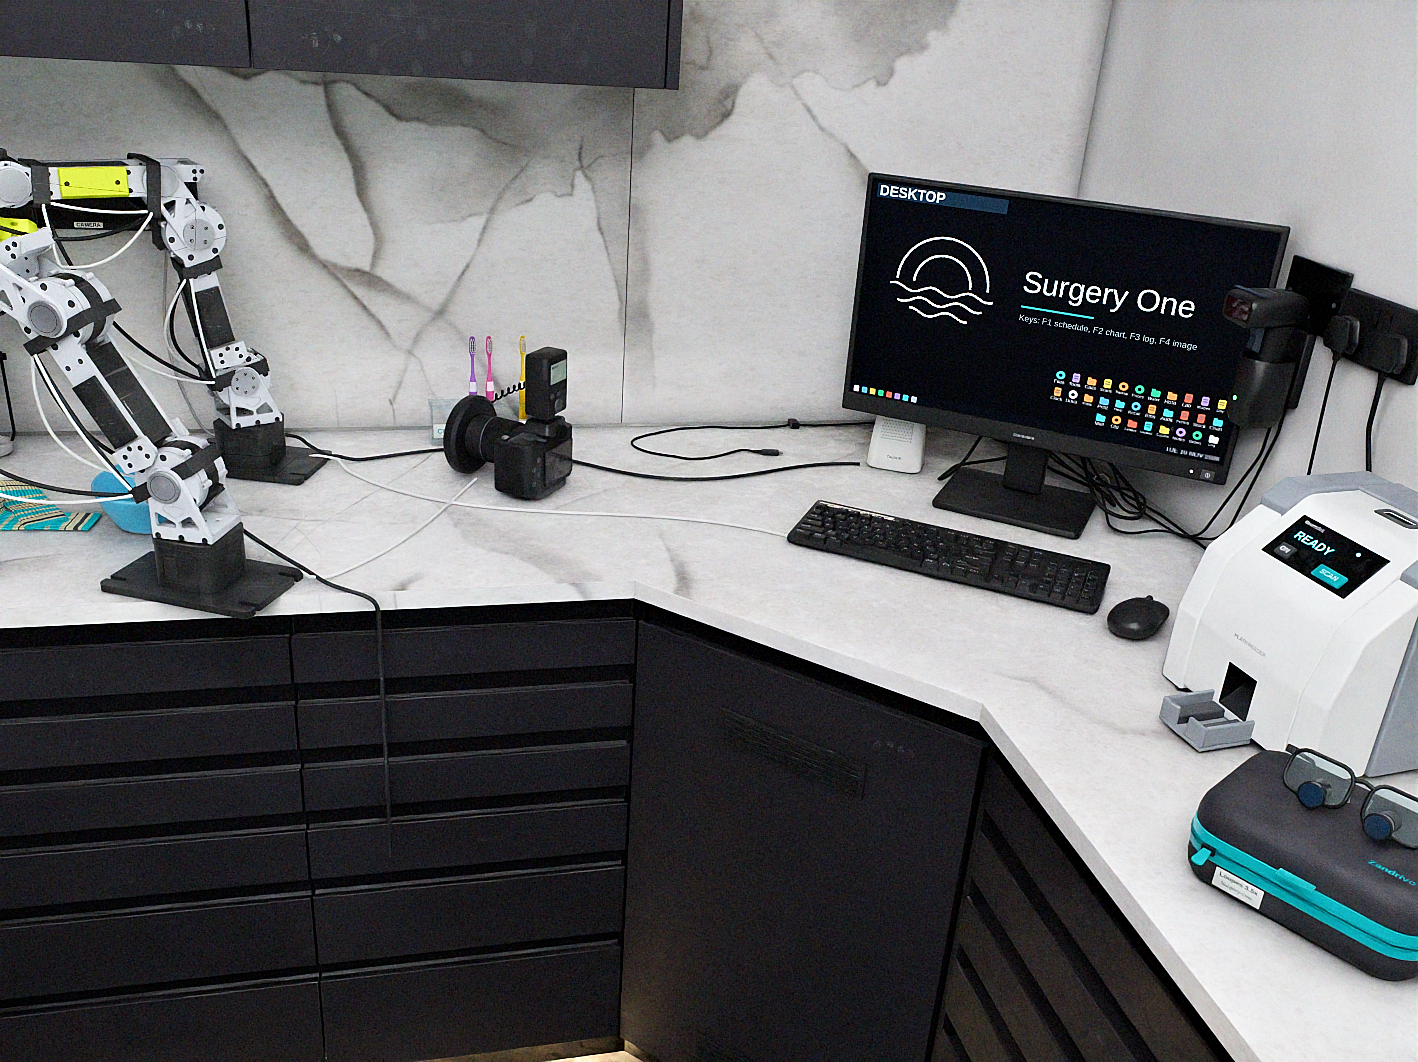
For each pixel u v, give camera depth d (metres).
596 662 1.730
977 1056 1.533
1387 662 1.275
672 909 1.867
